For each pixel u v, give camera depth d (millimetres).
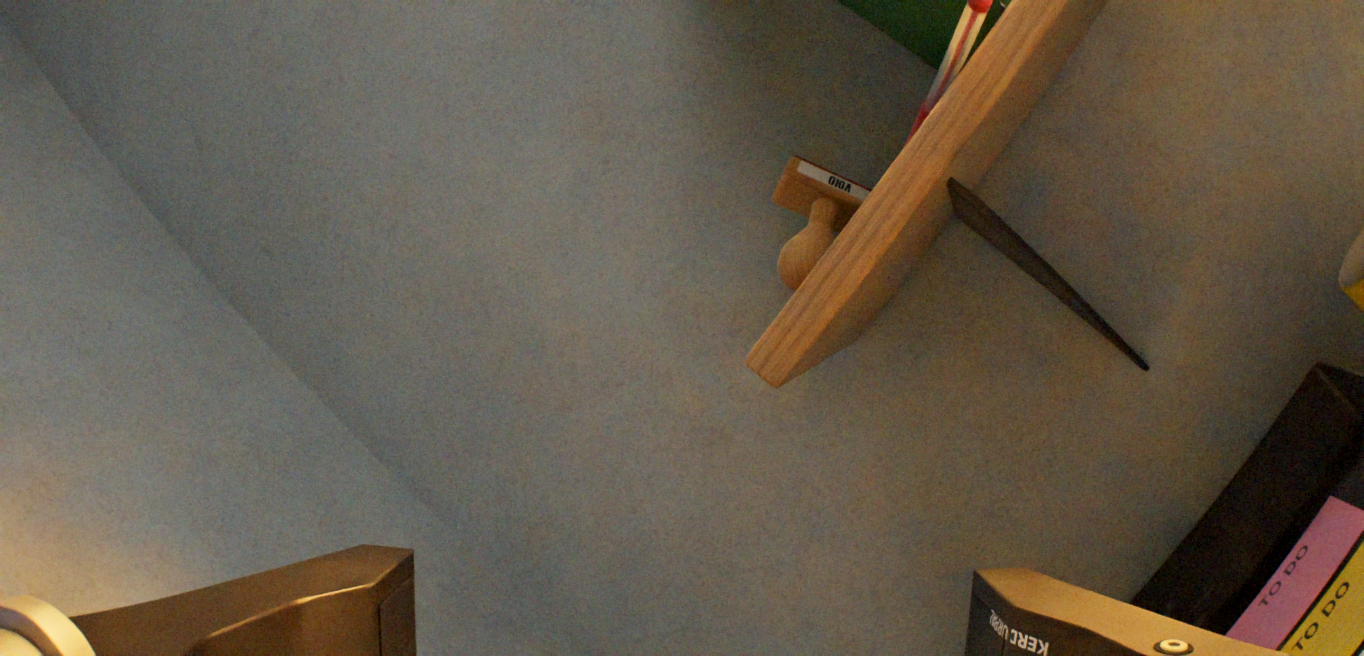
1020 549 664
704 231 726
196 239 890
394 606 132
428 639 666
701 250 728
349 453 808
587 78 749
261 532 642
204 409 714
